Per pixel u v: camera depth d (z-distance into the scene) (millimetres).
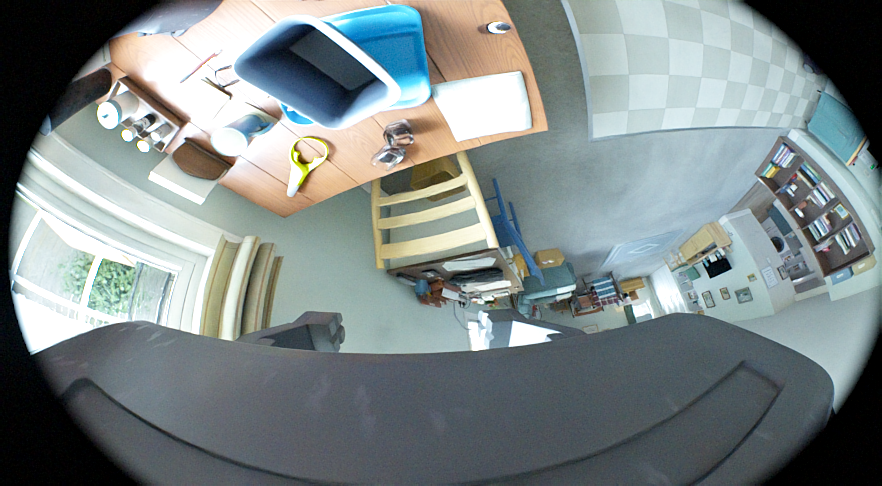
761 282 1662
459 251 1184
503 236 1537
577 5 297
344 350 788
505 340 86
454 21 184
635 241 2978
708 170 1368
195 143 298
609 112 956
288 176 499
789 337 580
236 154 303
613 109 928
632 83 715
